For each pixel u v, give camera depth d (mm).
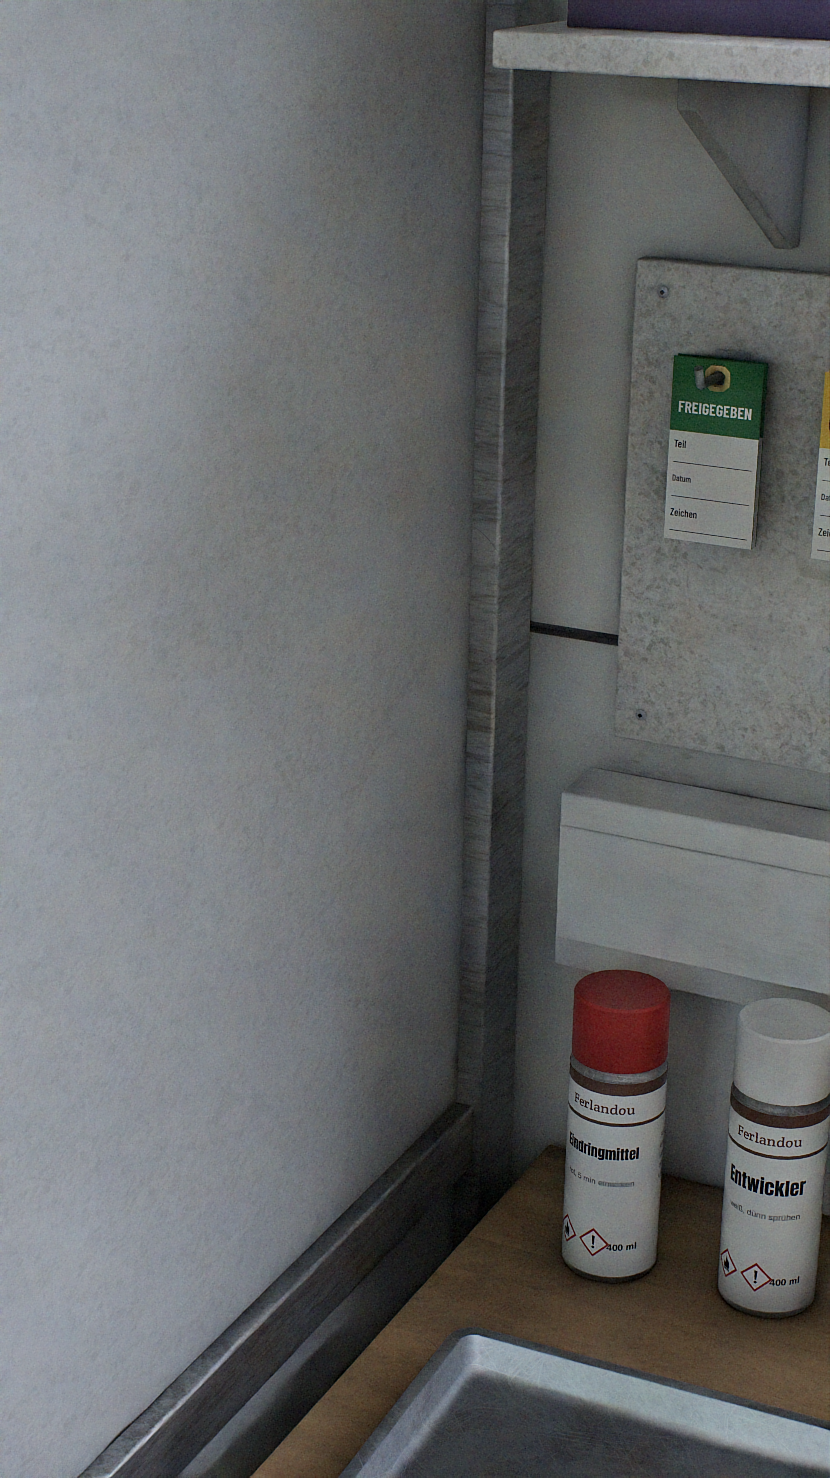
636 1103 1617
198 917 1394
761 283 1557
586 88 1587
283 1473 1464
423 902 1680
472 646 1677
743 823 1636
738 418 1560
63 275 1167
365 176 1427
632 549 1652
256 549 1383
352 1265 1639
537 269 1625
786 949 1639
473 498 1642
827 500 1550
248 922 1451
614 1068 1608
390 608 1555
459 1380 1542
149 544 1278
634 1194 1641
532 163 1589
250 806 1428
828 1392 1550
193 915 1388
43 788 1226
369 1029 1634
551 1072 1827
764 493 1598
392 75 1436
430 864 1680
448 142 1518
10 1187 1260
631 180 1592
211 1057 1437
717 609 1638
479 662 1678
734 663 1644
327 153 1381
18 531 1169
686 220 1583
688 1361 1579
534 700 1739
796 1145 1582
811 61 1265
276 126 1325
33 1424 1322
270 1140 1526
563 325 1643
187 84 1237
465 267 1571
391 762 1595
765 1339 1604
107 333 1209
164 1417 1432
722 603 1635
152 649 1299
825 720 1627
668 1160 1804
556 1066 1824
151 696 1306
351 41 1384
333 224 1401
